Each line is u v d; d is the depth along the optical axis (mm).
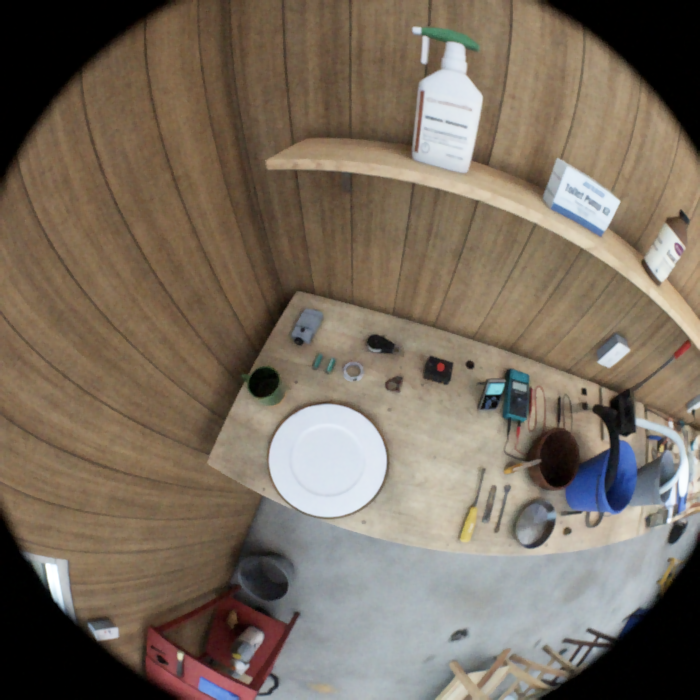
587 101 138
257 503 1271
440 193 472
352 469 615
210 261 570
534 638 554
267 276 865
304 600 975
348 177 503
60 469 191
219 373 745
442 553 1140
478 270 602
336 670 625
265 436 662
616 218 293
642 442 557
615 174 221
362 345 809
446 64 179
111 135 156
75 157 112
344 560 1139
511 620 750
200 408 679
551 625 584
